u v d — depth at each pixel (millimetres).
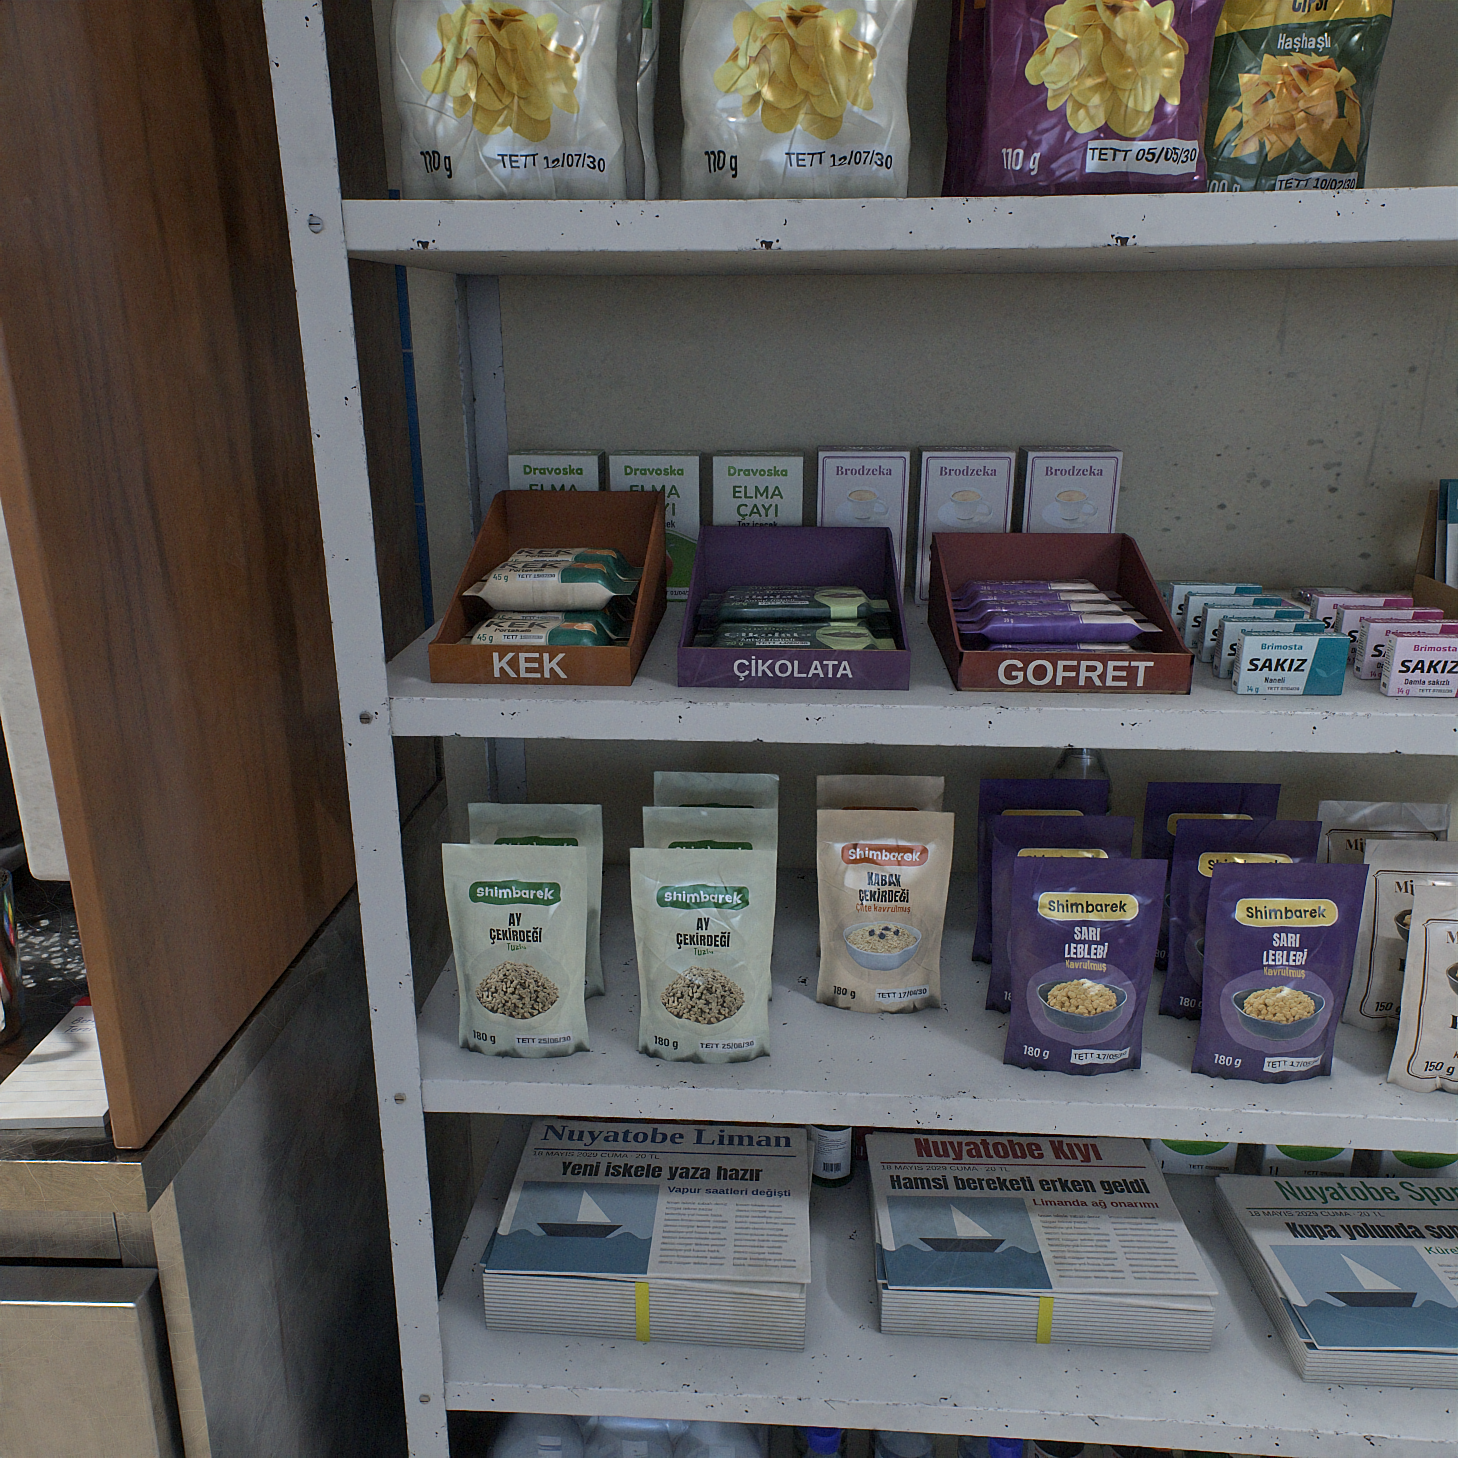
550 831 1048
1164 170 777
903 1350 1098
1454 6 1078
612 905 1266
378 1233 1161
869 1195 1271
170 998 767
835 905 1046
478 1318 1133
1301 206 750
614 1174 1209
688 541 1160
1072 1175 1230
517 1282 1101
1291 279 1149
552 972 976
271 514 900
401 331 1201
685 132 804
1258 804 1095
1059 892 948
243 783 861
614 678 904
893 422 1208
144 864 733
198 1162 803
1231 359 1173
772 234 771
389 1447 1213
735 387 1206
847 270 1067
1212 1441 1037
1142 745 858
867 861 1037
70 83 654
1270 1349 1105
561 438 1231
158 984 753
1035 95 775
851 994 1066
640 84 973
